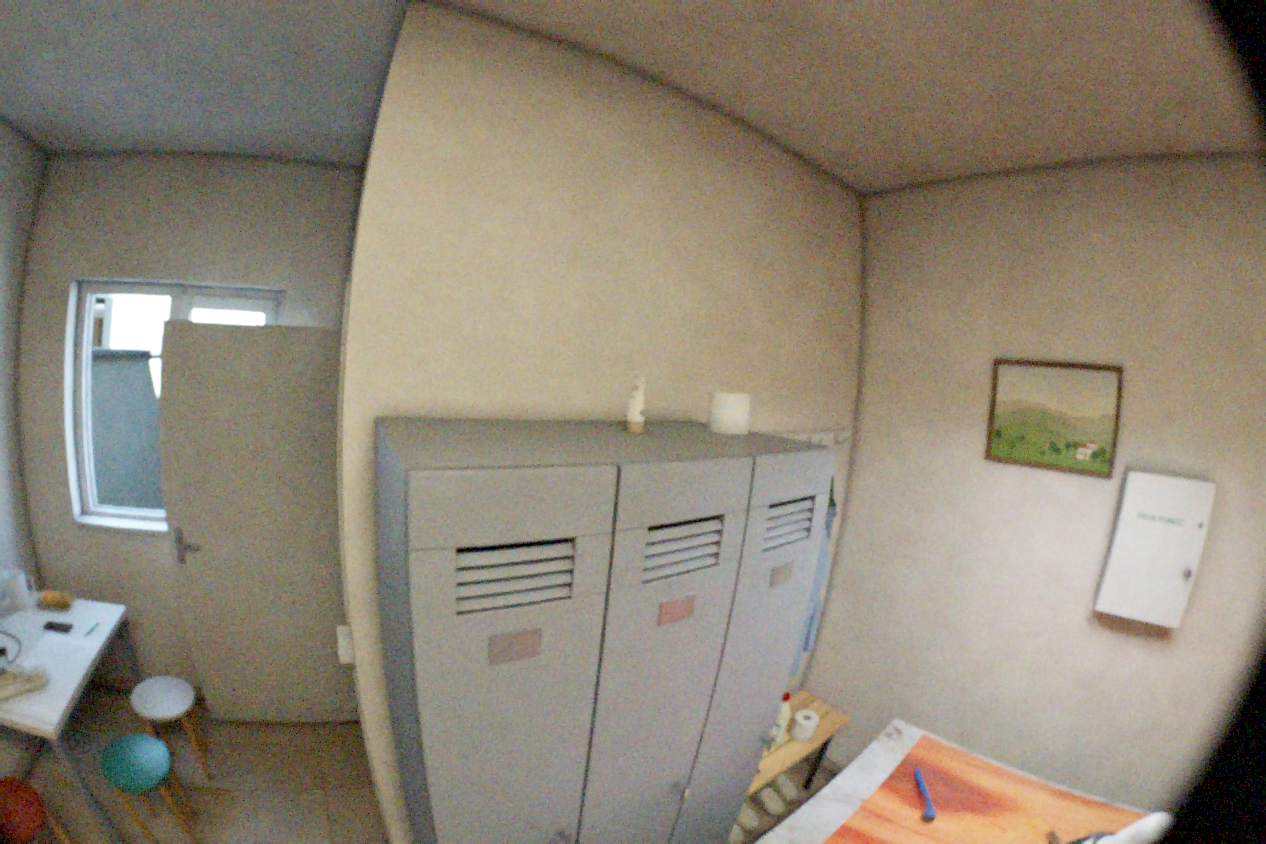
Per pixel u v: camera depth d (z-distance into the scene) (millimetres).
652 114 1261
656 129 1270
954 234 1465
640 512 697
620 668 705
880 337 1797
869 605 1706
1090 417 967
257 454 1709
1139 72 419
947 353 1514
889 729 1132
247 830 994
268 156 1779
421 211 976
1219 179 395
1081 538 944
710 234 1387
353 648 1033
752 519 830
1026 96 790
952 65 824
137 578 1534
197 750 1158
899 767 935
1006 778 700
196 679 1654
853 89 1095
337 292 2026
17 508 1108
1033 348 1186
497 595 604
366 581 958
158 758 859
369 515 960
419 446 679
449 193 1003
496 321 1081
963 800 699
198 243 1668
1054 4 441
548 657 636
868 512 1789
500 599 603
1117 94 545
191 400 1561
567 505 636
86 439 1484
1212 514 472
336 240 2002
